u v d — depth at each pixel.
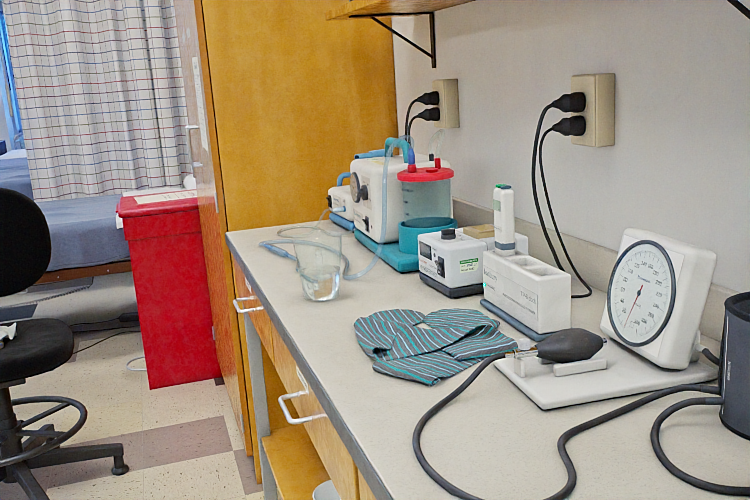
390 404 0.908
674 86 1.087
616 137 1.236
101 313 4.328
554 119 1.414
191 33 2.251
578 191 1.367
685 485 0.695
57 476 2.512
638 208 1.205
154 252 3.069
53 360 2.171
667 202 1.135
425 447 0.798
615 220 1.269
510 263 1.144
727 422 0.791
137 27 4.295
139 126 4.518
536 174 1.506
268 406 2.332
